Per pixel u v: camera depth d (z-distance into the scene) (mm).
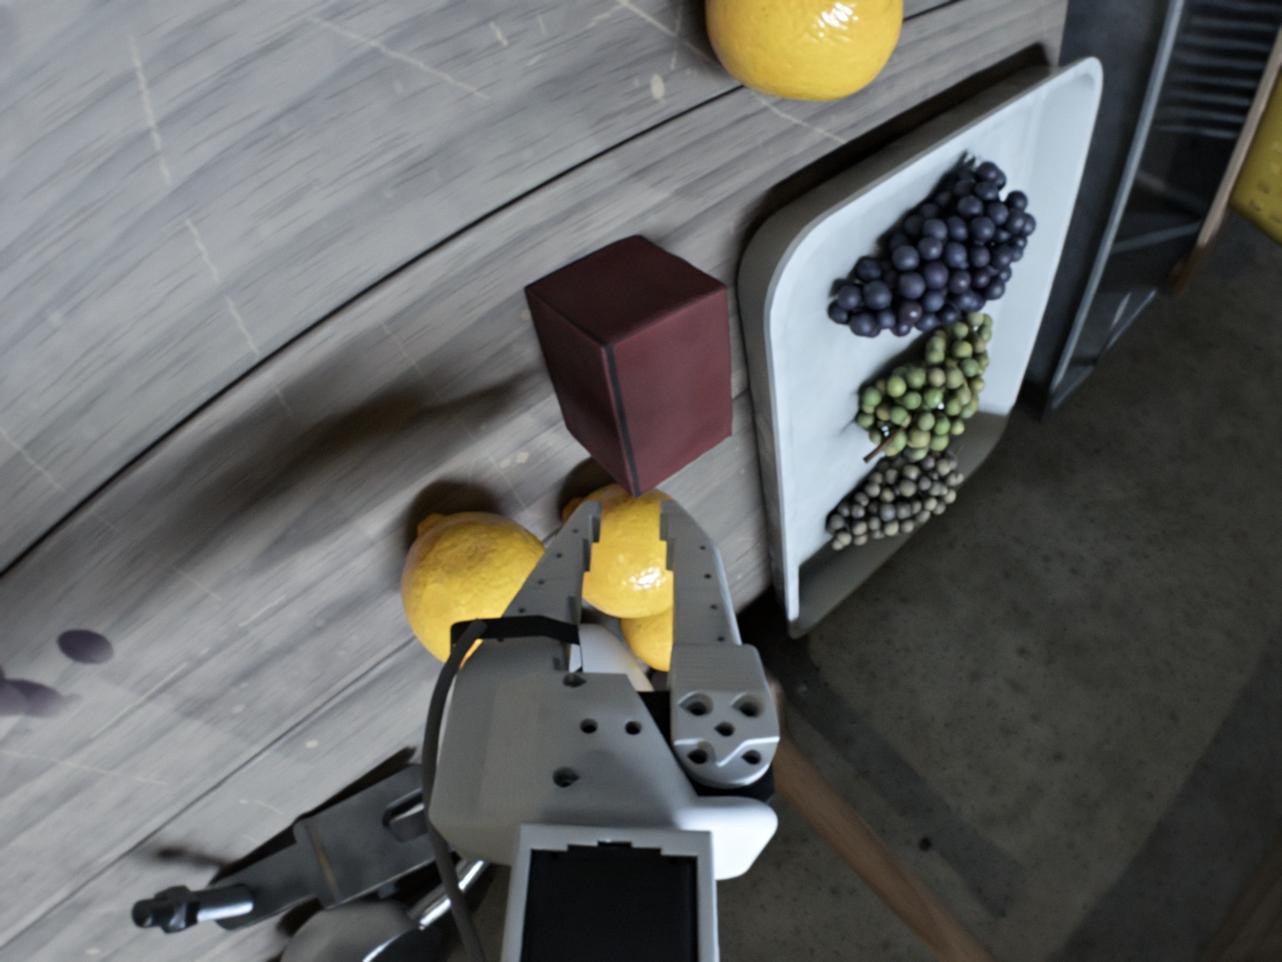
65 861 227
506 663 134
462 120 169
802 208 257
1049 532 593
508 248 206
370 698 302
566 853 86
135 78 111
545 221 208
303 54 132
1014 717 502
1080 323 492
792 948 438
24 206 111
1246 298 704
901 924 430
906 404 396
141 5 103
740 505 416
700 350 217
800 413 384
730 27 160
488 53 160
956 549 609
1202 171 707
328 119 146
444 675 127
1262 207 535
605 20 173
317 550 230
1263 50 540
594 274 217
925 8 244
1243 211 562
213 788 269
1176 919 369
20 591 158
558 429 273
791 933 445
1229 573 514
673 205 236
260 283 161
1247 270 733
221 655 227
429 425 230
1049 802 453
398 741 340
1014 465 647
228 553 205
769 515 426
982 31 276
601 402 217
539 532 307
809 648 587
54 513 155
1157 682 481
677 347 209
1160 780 434
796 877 471
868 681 555
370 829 320
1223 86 610
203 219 141
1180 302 726
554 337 221
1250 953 294
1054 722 490
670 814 101
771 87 173
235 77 126
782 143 248
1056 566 571
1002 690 519
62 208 117
